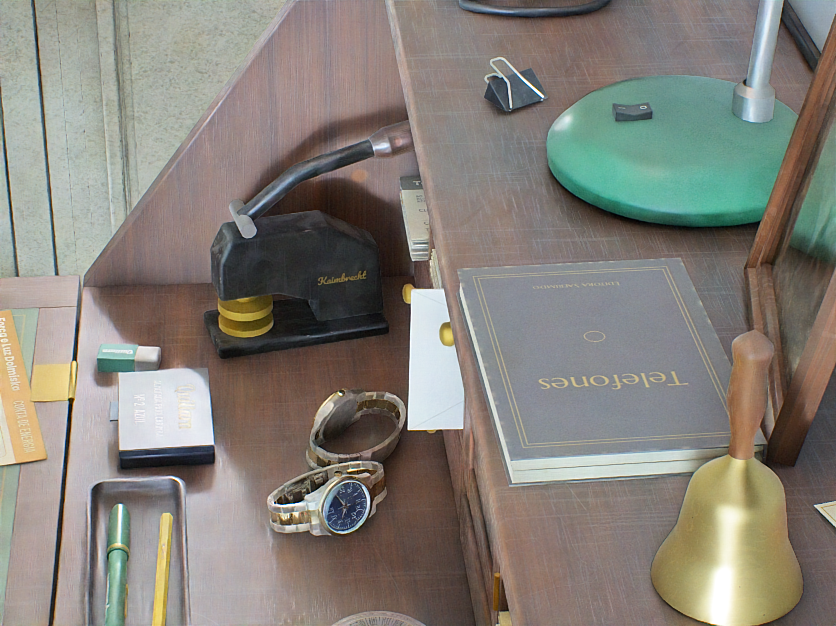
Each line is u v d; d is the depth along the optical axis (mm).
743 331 992
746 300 1017
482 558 1284
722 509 794
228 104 1609
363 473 1411
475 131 1171
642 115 1113
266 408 1534
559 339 957
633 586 826
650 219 1076
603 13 1316
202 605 1340
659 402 913
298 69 1600
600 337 959
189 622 1302
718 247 1061
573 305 983
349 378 1570
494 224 1078
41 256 2584
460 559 1384
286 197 1655
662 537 854
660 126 1107
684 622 808
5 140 2539
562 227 1077
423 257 1570
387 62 1604
